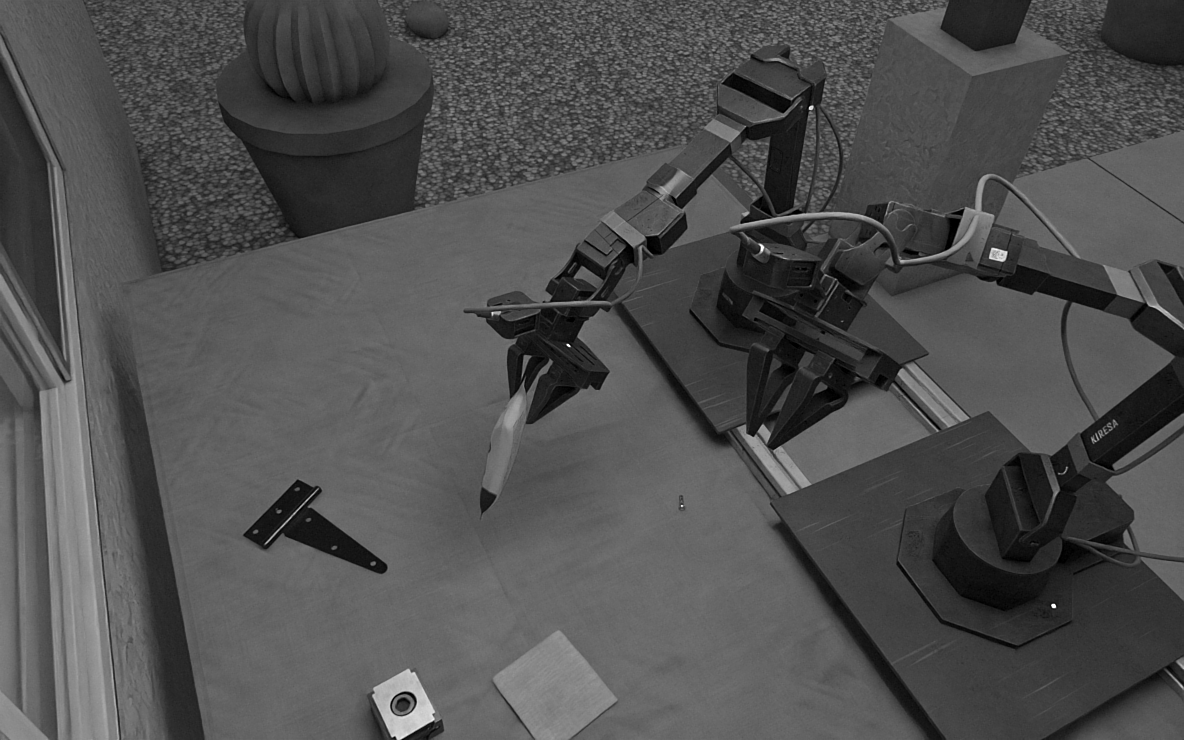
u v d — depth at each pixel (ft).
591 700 3.330
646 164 5.852
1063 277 2.512
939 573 3.571
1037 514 3.193
